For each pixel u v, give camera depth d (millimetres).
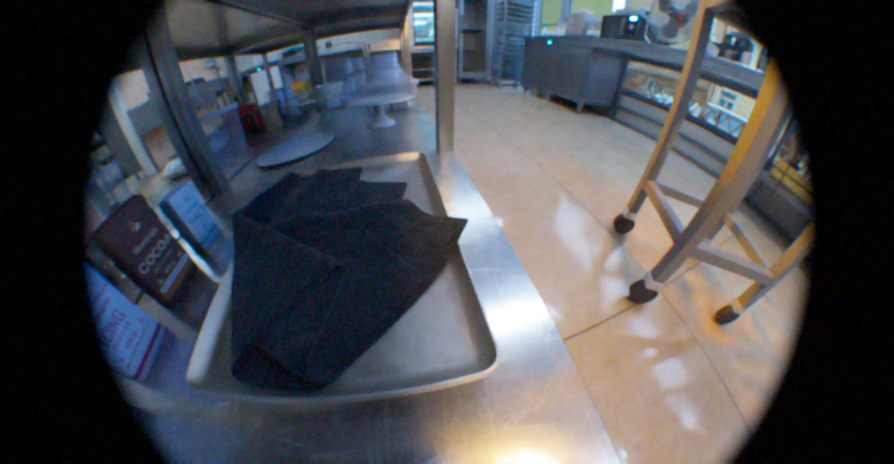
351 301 191
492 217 330
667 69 1285
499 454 118
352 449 117
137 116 961
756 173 261
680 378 259
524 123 1496
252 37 848
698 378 245
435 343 169
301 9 704
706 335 307
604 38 1375
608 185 826
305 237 231
